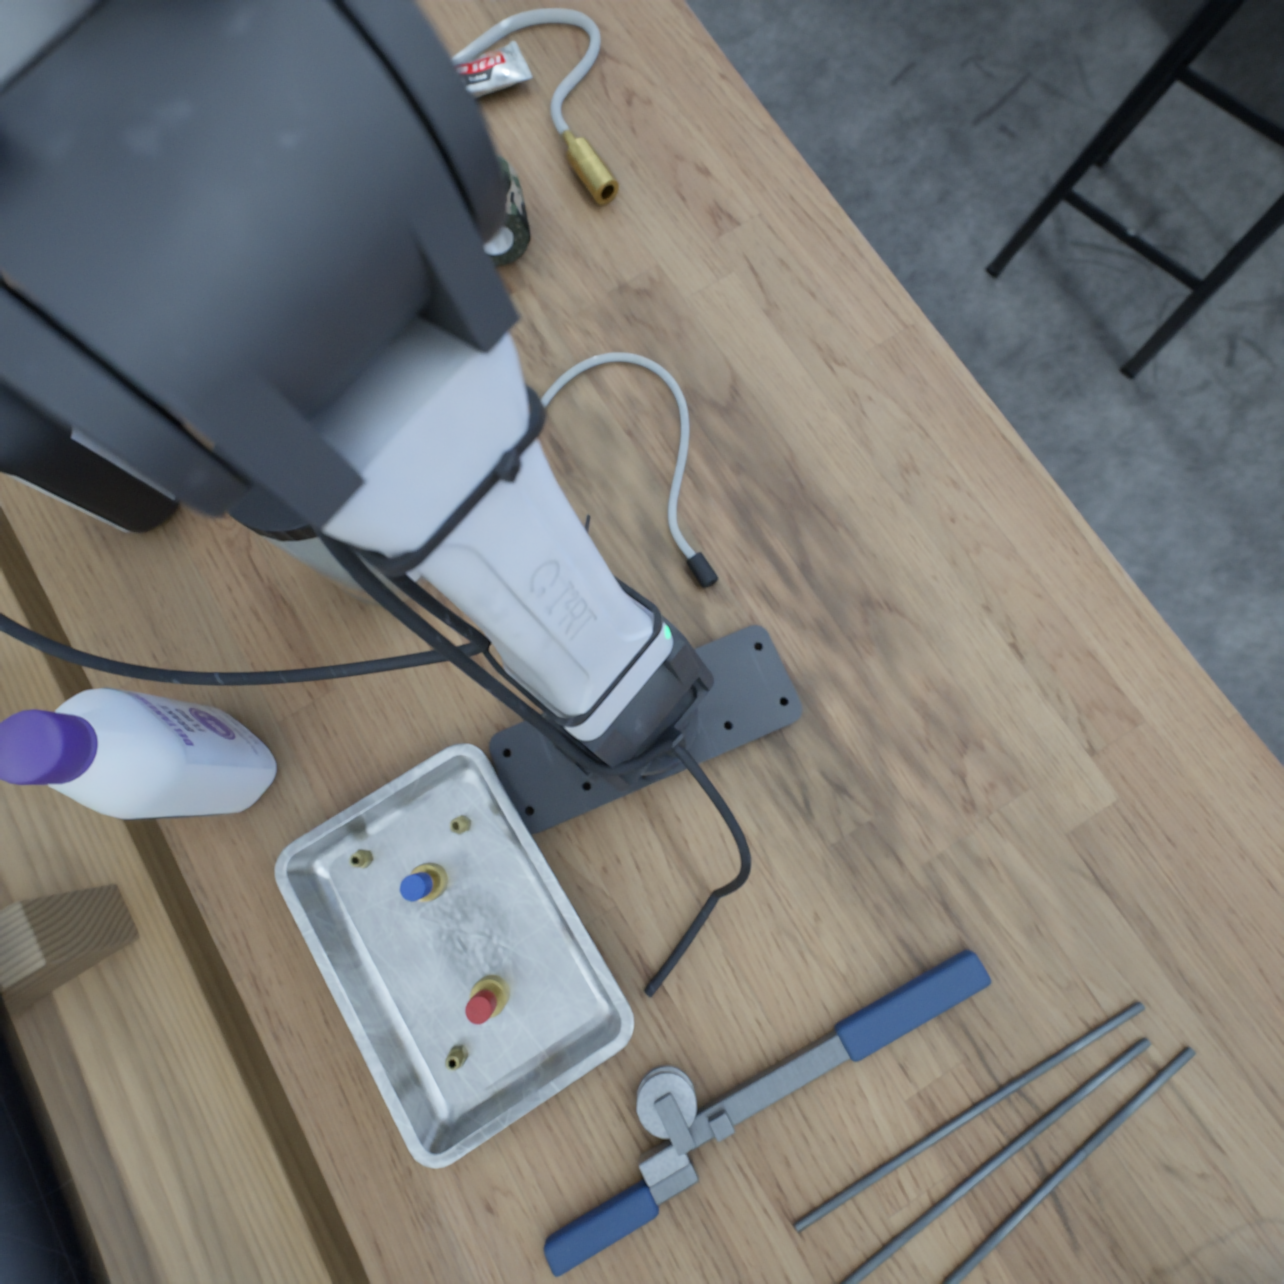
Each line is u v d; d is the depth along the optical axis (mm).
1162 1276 428
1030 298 1538
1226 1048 448
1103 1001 454
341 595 512
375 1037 437
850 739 486
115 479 464
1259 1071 446
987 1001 455
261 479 141
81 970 507
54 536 524
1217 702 486
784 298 547
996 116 1620
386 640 505
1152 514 1446
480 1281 433
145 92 113
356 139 123
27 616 571
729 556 511
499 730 492
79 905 487
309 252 126
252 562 518
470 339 163
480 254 149
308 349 135
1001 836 473
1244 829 471
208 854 481
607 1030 443
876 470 521
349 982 444
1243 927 460
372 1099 452
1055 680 491
